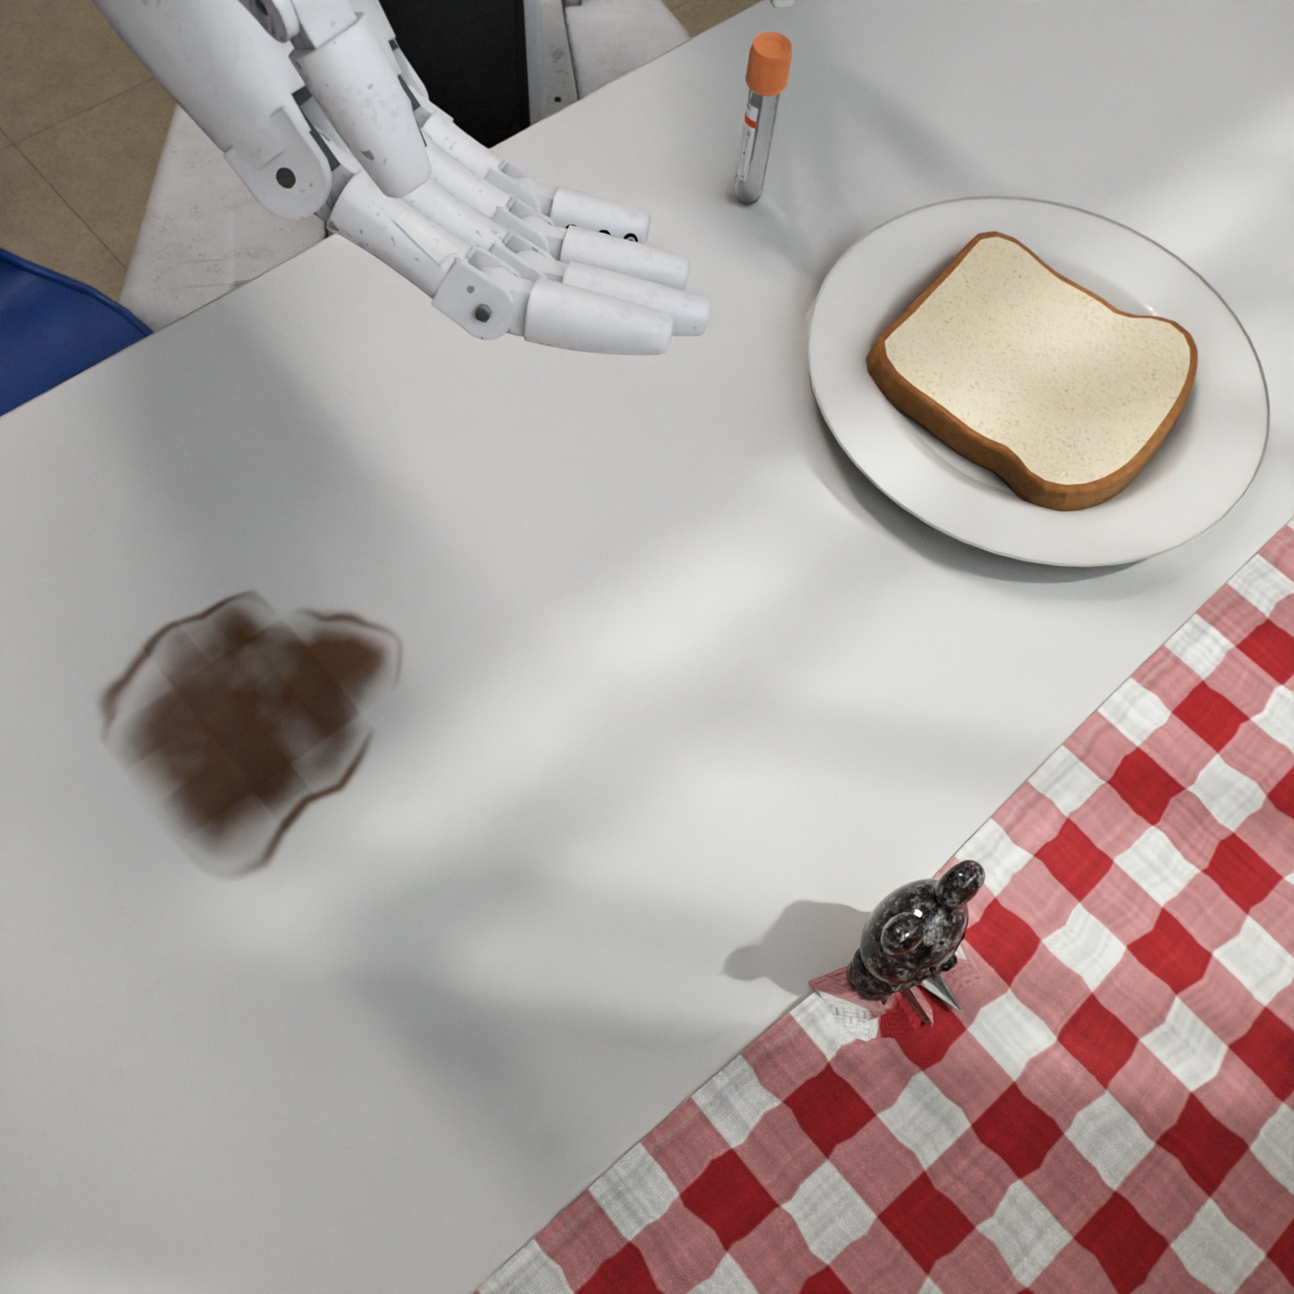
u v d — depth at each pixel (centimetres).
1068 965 42.2
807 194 58.1
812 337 52.2
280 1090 39.1
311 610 46.8
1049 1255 38.1
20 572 46.8
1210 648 48.1
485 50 88.7
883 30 63.6
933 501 48.9
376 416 51.0
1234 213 59.1
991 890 43.2
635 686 46.1
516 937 41.7
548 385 52.2
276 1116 38.8
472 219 27.4
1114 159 60.3
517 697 45.7
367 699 45.3
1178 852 44.2
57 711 44.4
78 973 40.4
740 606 47.9
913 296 54.5
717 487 50.4
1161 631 48.5
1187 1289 37.9
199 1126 38.5
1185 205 59.1
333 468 49.7
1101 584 49.3
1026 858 43.8
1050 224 56.1
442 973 41.0
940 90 61.8
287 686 45.3
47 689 44.8
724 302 54.8
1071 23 64.7
